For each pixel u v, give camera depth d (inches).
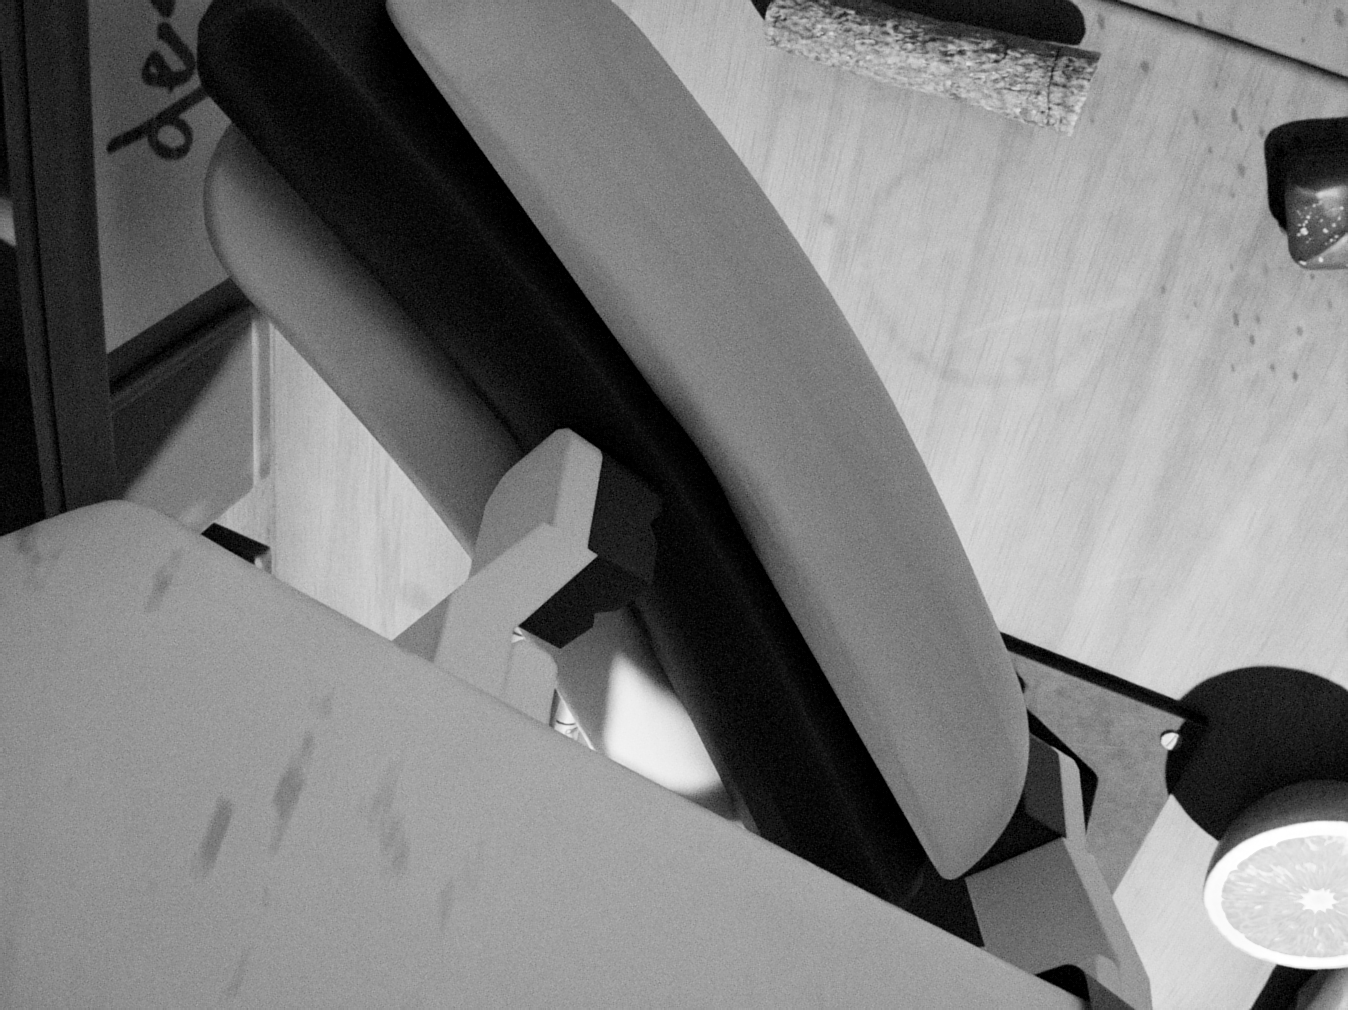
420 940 4.22
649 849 5.03
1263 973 19.82
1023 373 16.63
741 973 5.04
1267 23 13.54
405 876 4.30
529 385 6.67
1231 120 14.19
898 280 16.67
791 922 5.34
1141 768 18.55
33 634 3.75
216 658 4.21
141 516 4.31
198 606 4.24
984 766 6.91
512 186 5.93
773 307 6.37
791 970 5.22
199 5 6.82
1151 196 14.95
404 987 4.11
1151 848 19.47
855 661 6.71
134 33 6.44
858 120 15.85
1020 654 18.43
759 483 6.46
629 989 4.67
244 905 3.89
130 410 7.58
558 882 4.69
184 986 3.65
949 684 6.83
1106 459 16.76
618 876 4.87
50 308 6.54
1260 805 16.96
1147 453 16.50
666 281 6.09
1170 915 19.95
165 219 7.23
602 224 5.92
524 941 4.48
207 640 4.21
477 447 7.19
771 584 7.14
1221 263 15.00
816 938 5.39
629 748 7.66
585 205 5.88
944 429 17.44
